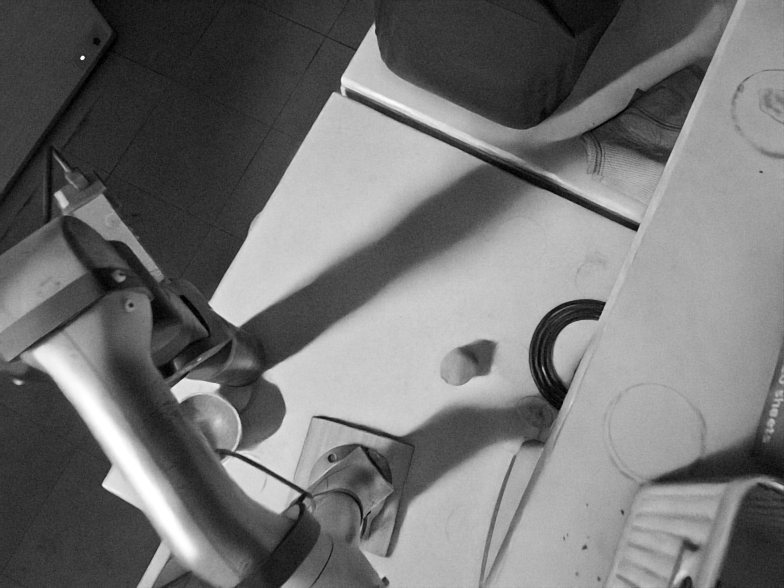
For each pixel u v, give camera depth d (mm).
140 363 284
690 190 378
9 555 1662
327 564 281
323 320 823
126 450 264
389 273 839
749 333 357
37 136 1882
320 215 858
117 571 1654
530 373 808
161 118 1963
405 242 849
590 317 820
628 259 378
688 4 939
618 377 351
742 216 374
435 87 860
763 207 375
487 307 829
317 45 2027
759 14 407
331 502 519
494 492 774
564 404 360
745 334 357
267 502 770
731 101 392
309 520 290
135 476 263
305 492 550
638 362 353
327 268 840
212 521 258
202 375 621
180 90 1986
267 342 816
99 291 269
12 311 267
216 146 1942
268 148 1941
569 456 341
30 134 1851
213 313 567
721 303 362
